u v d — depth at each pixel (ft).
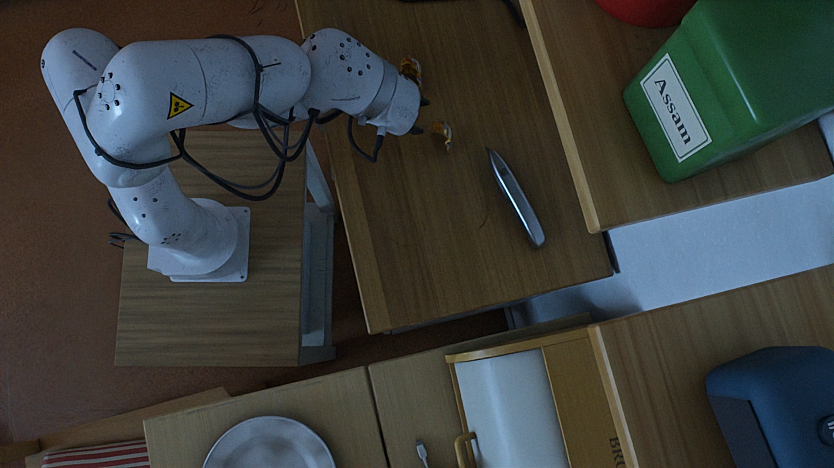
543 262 2.675
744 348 1.252
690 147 1.159
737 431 1.120
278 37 1.944
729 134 1.037
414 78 2.825
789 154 1.336
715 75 1.008
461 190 2.728
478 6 2.905
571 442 2.413
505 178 2.641
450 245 2.679
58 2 5.880
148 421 2.853
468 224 2.699
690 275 2.087
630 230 2.488
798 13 0.985
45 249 5.416
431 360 2.936
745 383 1.065
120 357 3.167
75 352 5.251
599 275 2.670
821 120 1.348
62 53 1.820
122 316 3.208
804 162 1.334
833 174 1.349
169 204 2.422
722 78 0.994
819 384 1.021
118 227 5.470
